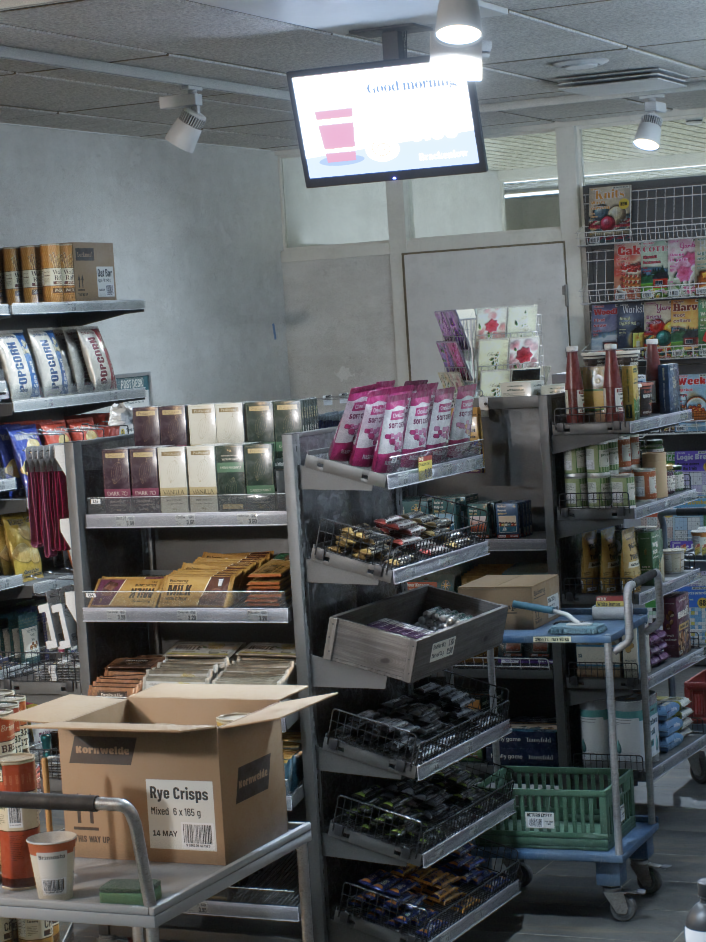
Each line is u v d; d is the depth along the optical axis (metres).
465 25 5.046
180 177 10.338
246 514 5.591
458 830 5.656
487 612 5.818
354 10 6.304
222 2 5.990
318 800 5.562
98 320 9.151
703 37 7.525
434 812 5.687
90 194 9.586
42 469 5.884
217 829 3.975
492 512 7.187
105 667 5.859
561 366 10.681
